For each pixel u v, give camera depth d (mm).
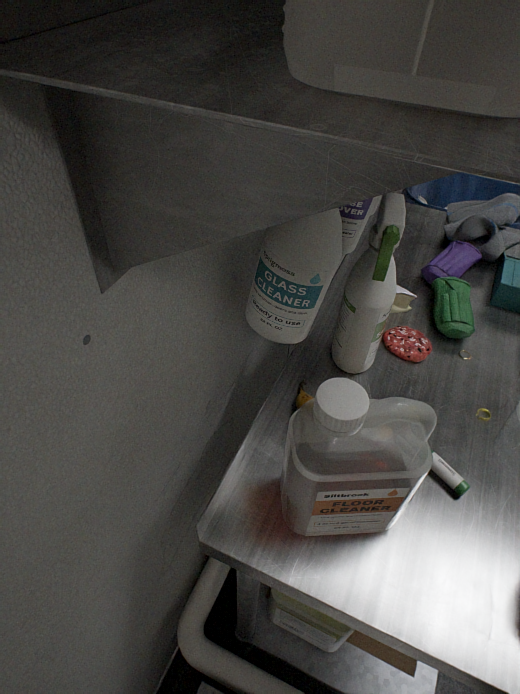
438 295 831
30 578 406
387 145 150
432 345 785
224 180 265
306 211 256
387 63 160
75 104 274
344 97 182
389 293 621
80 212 312
